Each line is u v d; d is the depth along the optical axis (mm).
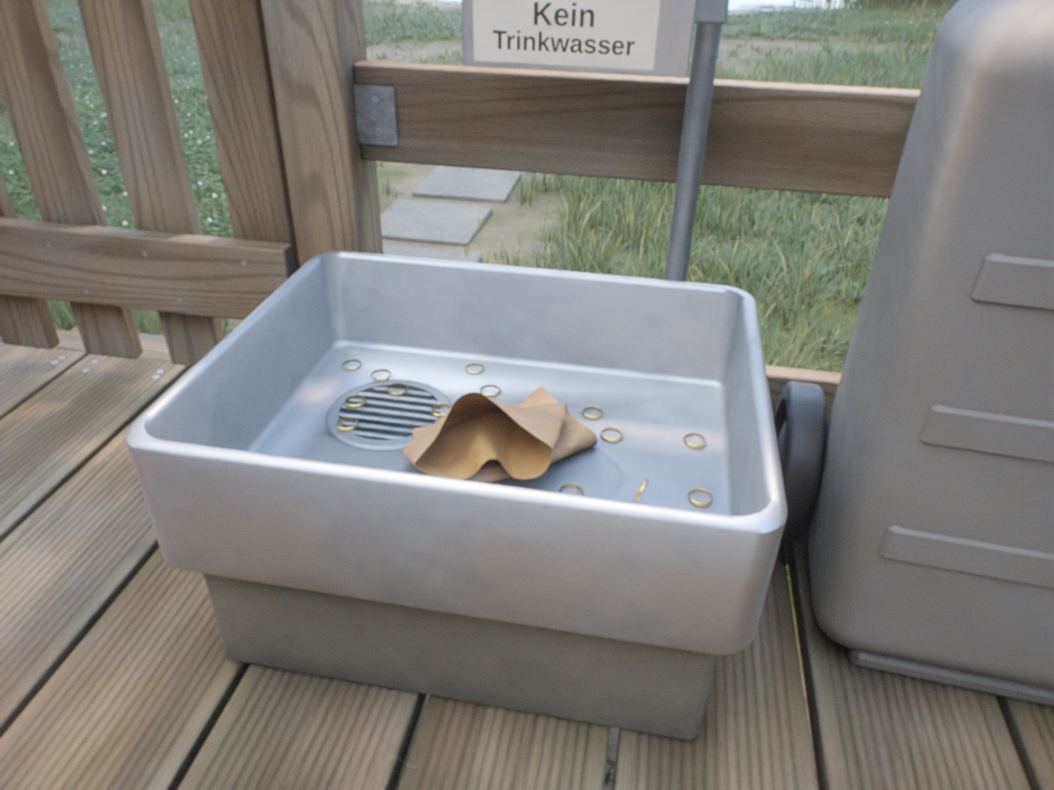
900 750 570
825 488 649
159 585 694
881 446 522
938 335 466
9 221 873
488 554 477
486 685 577
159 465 489
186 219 843
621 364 753
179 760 554
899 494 525
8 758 553
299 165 761
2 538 746
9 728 574
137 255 853
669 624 480
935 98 491
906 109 659
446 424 643
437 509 465
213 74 753
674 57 625
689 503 597
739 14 8972
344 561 504
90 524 759
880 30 7855
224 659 628
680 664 526
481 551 477
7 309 957
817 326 2206
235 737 569
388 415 692
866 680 621
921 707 601
